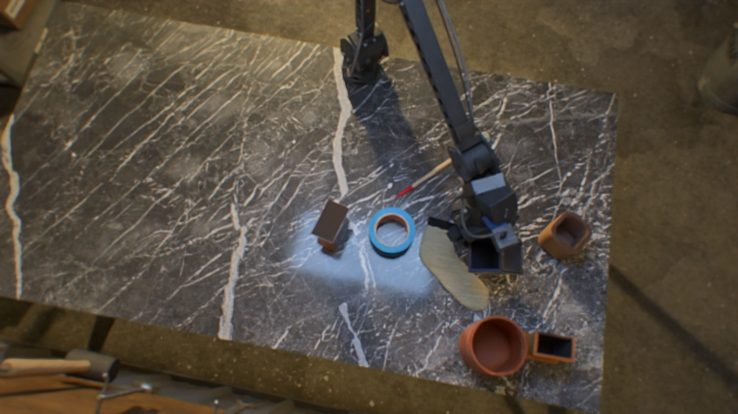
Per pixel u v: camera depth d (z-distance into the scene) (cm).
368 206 130.2
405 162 133.6
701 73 228.2
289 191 131.3
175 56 142.5
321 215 118.1
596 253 126.8
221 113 137.6
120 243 127.5
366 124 136.7
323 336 121.1
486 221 105.7
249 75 140.9
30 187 131.6
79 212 129.7
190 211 129.8
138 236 128.0
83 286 124.5
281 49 143.2
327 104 138.4
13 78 213.1
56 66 141.6
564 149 134.7
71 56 142.4
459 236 111.9
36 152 134.3
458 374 118.7
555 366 119.2
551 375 118.7
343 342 120.7
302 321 122.1
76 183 131.9
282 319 122.2
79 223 128.9
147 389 97.3
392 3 95.3
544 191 131.4
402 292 124.0
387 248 122.0
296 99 138.8
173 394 154.9
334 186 131.7
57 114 137.4
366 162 133.6
